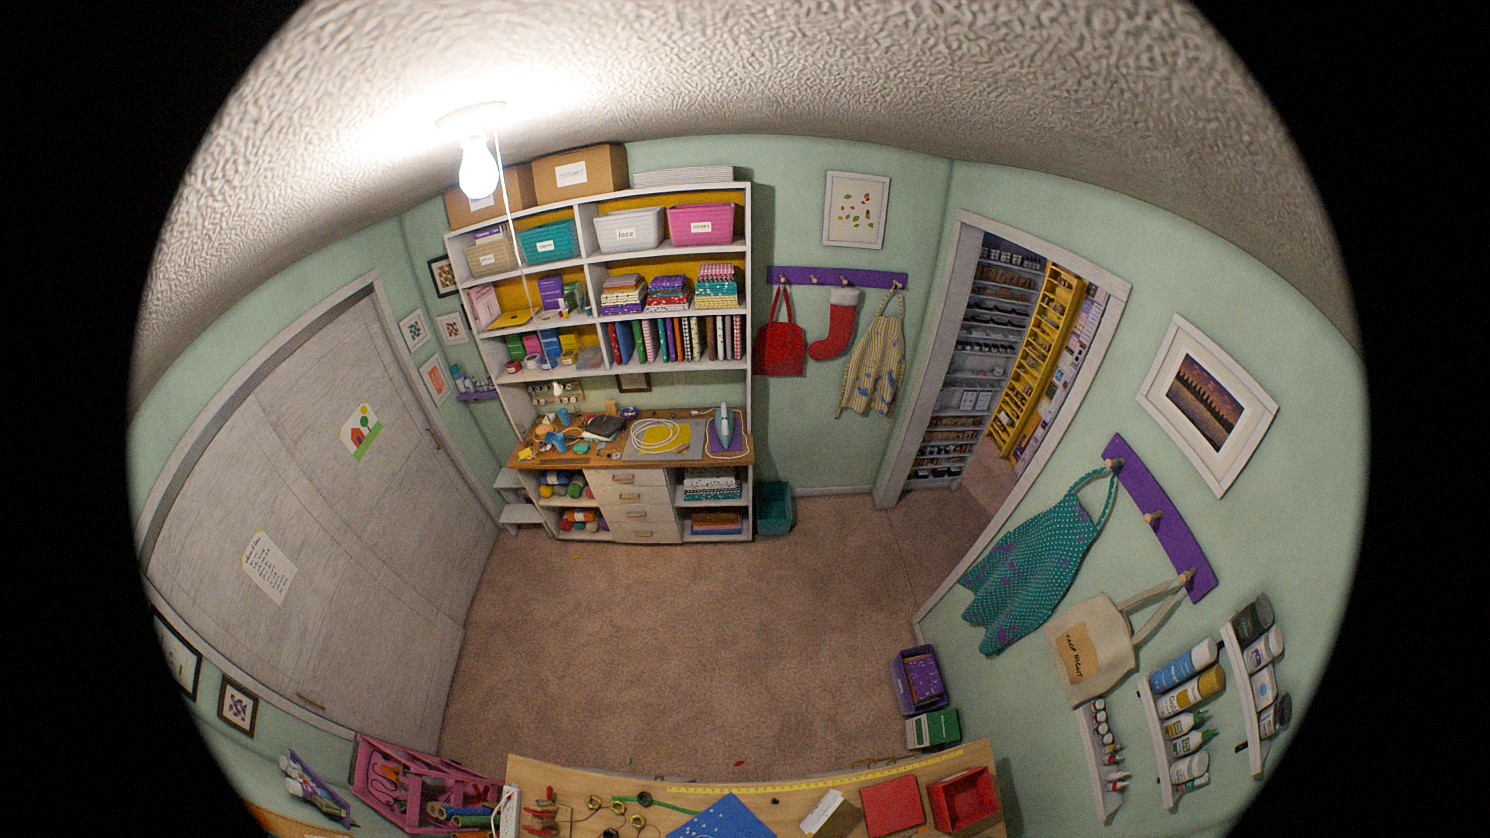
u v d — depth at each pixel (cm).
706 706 164.6
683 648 190.1
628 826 64.2
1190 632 35.1
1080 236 71.2
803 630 198.6
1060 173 65.9
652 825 65.3
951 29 15.0
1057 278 213.8
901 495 276.0
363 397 121.0
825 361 202.2
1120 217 53.9
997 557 122.5
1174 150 12.8
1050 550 91.9
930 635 173.9
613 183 115.4
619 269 161.5
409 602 136.7
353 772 50.5
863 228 151.7
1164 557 49.5
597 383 205.1
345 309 99.1
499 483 229.1
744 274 167.3
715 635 196.8
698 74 37.4
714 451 190.4
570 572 224.6
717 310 153.2
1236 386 29.1
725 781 133.1
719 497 215.0
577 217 121.8
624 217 125.5
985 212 114.9
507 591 208.5
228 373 36.3
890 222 150.2
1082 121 22.6
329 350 95.2
